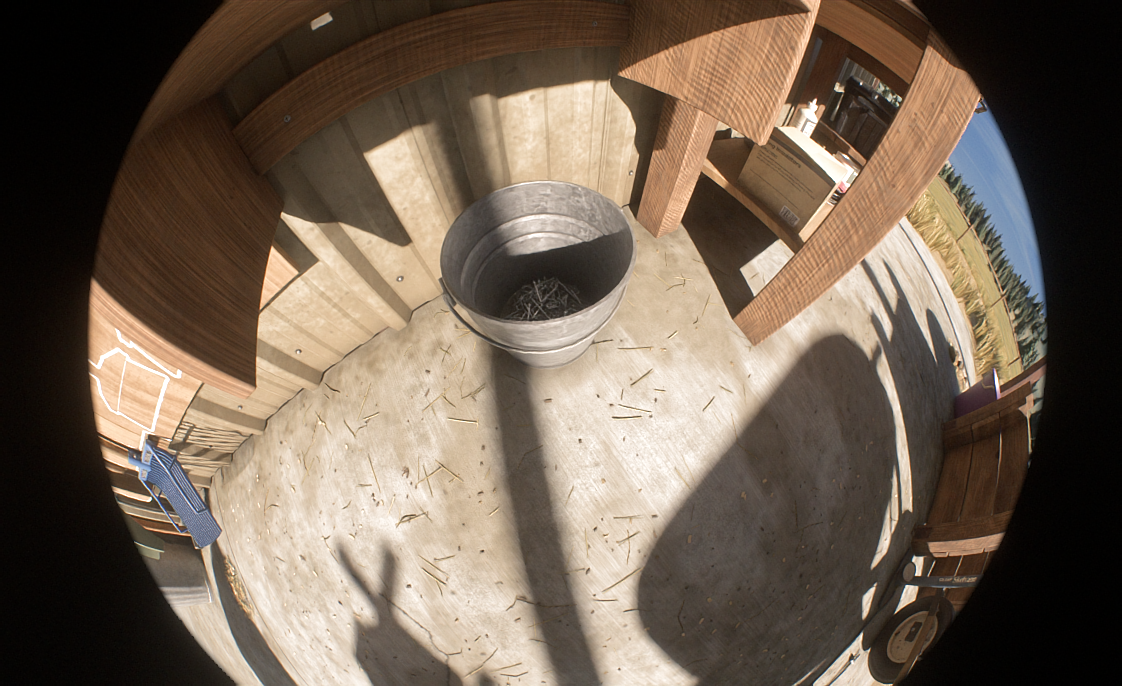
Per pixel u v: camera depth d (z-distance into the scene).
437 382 0.521
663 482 0.443
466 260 0.423
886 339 0.562
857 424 0.454
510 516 0.419
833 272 0.298
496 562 0.379
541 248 0.532
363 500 0.407
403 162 0.314
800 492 0.406
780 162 0.357
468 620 0.316
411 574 0.350
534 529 0.410
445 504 0.422
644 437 0.479
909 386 0.479
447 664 0.250
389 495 0.419
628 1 0.190
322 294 0.379
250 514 0.315
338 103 0.155
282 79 0.092
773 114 0.186
